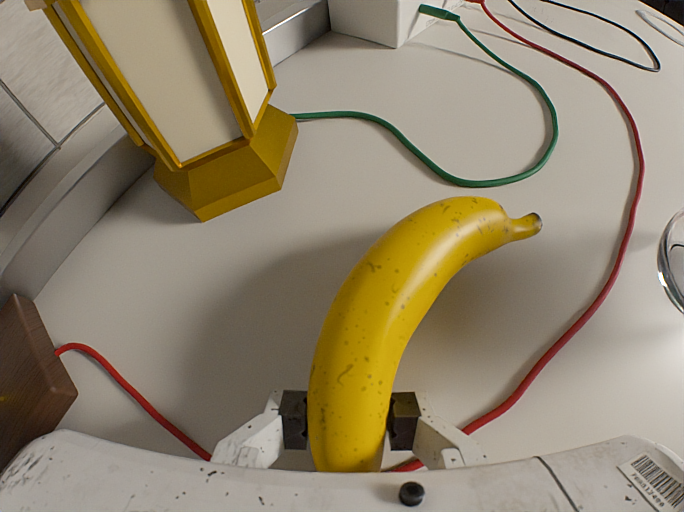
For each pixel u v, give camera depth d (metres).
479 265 0.153
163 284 0.166
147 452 0.073
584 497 0.055
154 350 0.150
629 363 0.121
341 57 0.242
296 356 0.143
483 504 0.060
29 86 0.192
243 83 0.137
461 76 0.219
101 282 0.171
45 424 0.124
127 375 0.145
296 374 0.140
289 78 0.235
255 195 0.180
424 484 0.068
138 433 0.132
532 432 0.117
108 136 0.179
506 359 0.132
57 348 0.155
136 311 0.161
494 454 0.116
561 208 0.162
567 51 0.235
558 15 0.274
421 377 0.134
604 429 0.111
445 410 0.127
